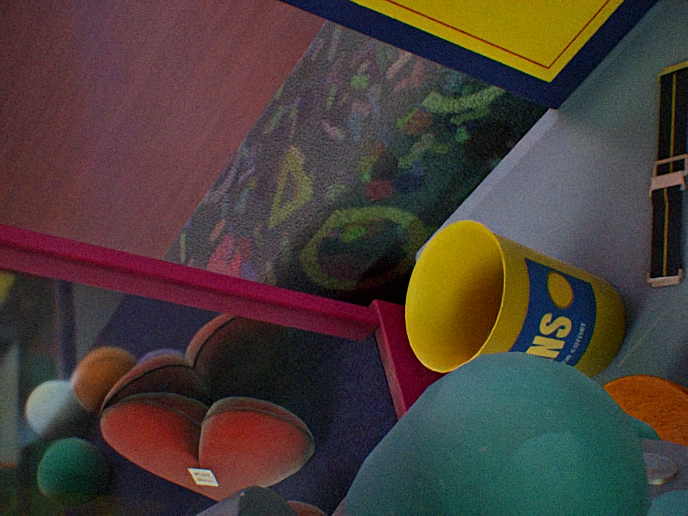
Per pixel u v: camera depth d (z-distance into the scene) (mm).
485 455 77
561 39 700
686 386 610
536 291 608
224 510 87
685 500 118
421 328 660
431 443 80
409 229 1032
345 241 1026
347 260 1050
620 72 709
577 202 717
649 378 565
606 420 81
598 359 652
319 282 1068
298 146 1071
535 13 678
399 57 946
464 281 679
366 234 1025
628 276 665
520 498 76
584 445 78
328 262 1046
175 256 1276
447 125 931
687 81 654
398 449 85
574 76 730
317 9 641
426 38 676
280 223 1069
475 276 680
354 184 979
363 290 1094
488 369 83
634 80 697
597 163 709
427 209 1014
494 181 797
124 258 828
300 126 1077
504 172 789
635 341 649
